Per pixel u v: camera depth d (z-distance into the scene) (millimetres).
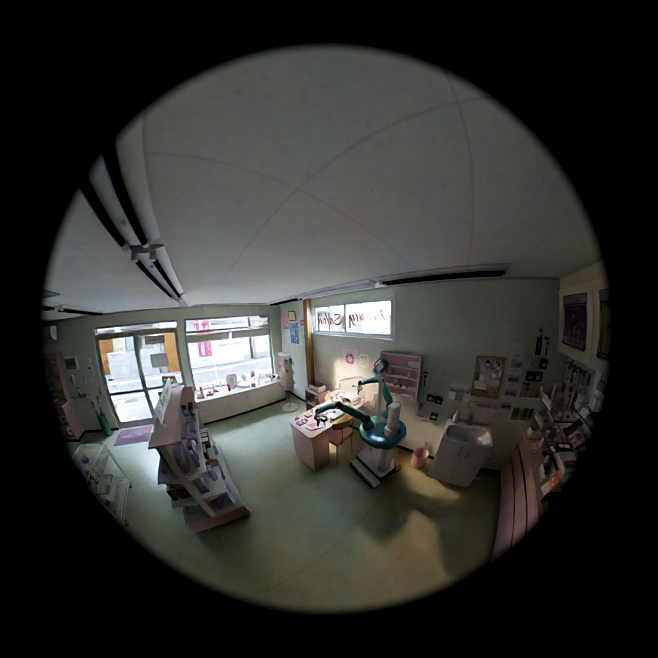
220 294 1848
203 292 1560
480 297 1190
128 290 748
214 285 1343
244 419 2823
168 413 885
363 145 199
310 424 1804
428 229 539
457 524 472
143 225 239
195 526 429
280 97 76
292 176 298
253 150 189
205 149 140
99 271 290
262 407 3365
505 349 1007
